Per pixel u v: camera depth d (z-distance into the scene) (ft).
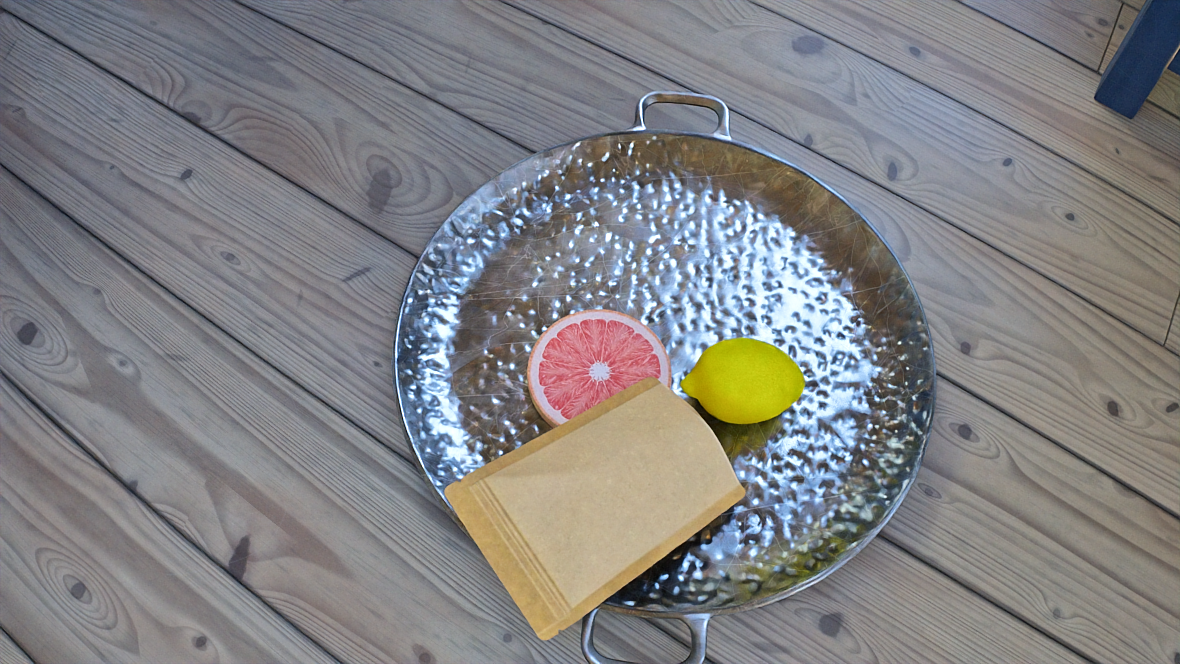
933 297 2.377
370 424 2.230
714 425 2.204
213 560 2.105
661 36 2.837
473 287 2.395
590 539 1.954
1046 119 2.679
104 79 2.811
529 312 2.358
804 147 2.626
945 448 2.175
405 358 2.238
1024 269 2.417
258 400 2.264
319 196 2.558
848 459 2.152
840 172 2.576
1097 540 2.050
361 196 2.555
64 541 2.089
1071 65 2.795
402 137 2.654
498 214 2.476
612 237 2.466
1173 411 2.204
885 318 2.308
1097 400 2.225
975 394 2.242
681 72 2.762
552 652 1.969
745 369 2.053
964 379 2.262
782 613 1.999
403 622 2.003
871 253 2.374
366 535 2.099
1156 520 2.066
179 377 2.296
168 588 2.037
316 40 2.858
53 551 2.076
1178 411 2.203
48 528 2.104
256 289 2.417
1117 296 2.373
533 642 1.980
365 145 2.643
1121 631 1.941
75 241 2.506
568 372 2.233
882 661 1.939
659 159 2.548
